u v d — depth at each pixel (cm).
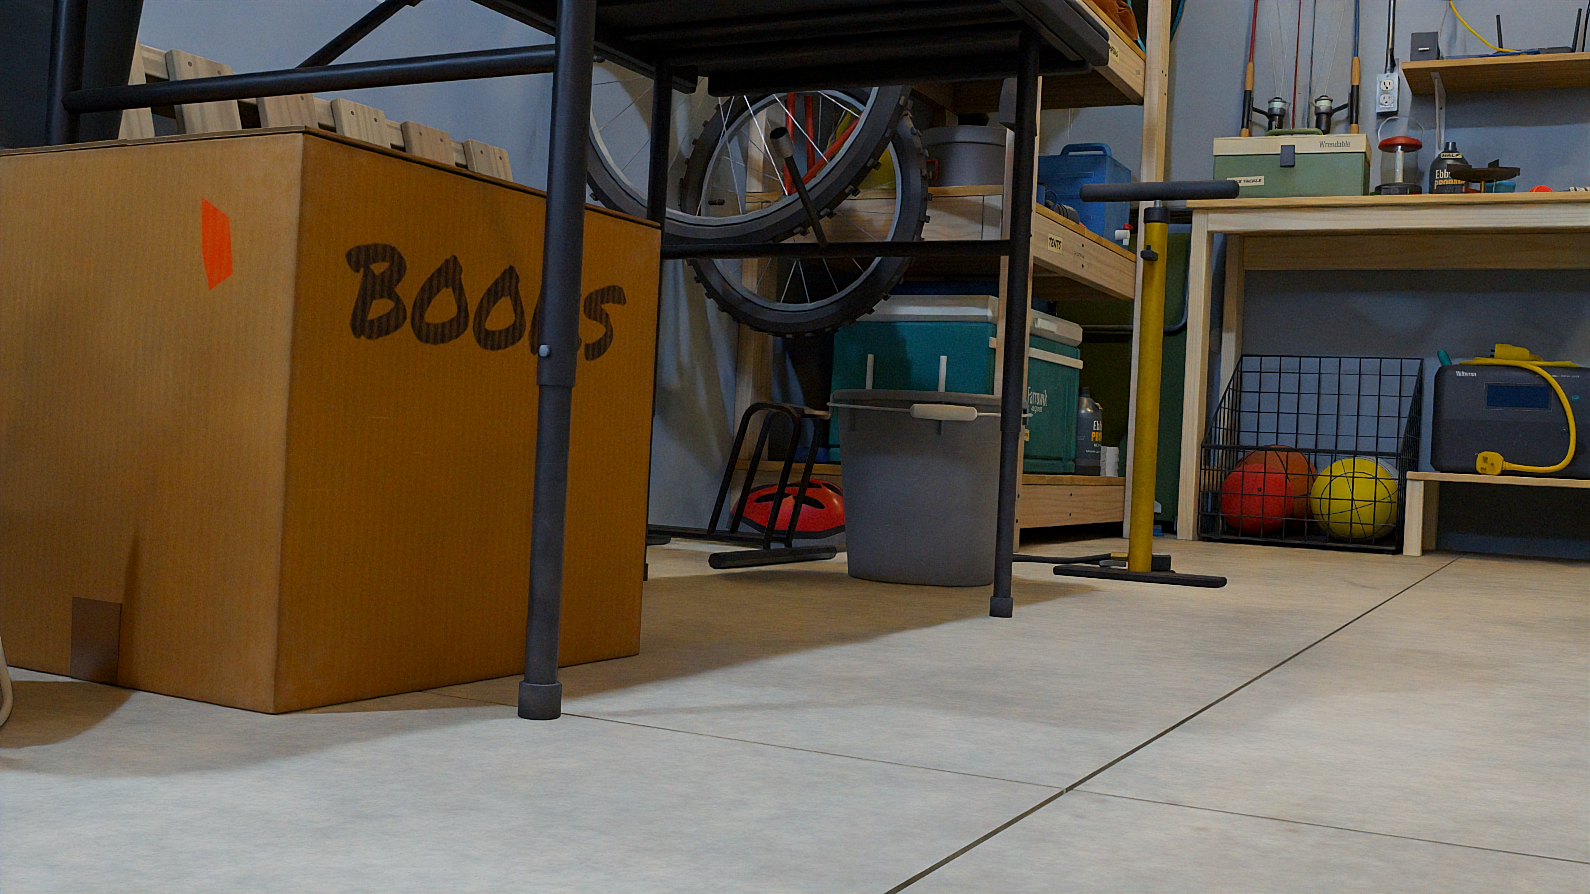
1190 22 439.4
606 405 122.3
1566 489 392.0
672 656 128.4
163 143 99.1
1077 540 357.7
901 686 118.3
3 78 127.4
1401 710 118.3
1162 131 383.6
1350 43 419.2
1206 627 174.2
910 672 126.2
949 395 207.9
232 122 180.8
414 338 102.4
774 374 333.4
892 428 210.3
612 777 81.1
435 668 105.6
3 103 127.7
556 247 96.6
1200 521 434.3
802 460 326.9
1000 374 291.8
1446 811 82.5
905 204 273.3
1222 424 422.5
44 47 130.4
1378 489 368.3
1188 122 438.9
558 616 97.3
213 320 96.0
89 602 100.7
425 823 69.4
